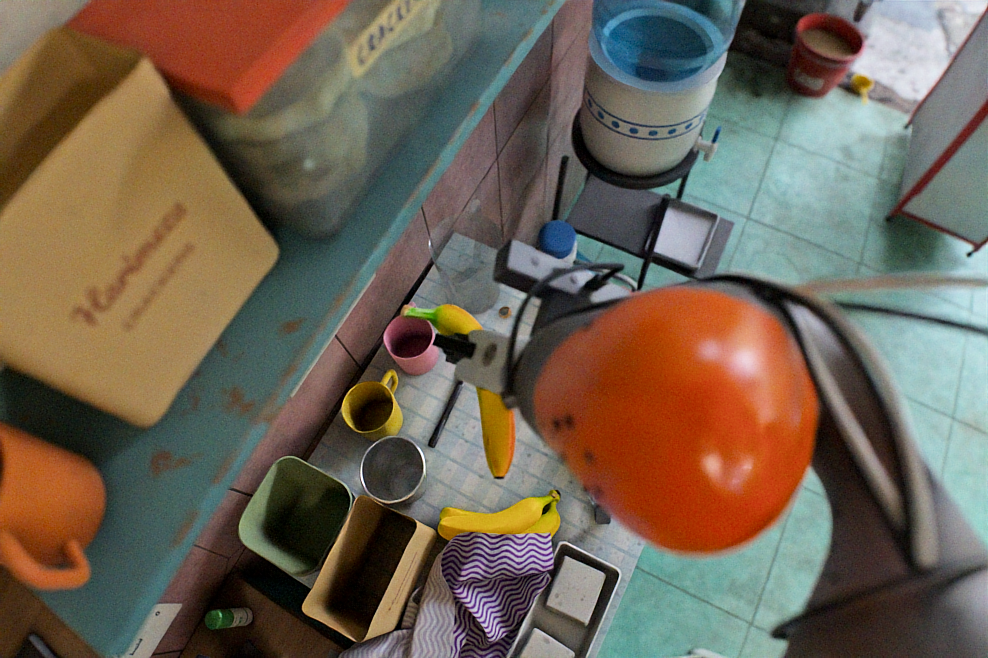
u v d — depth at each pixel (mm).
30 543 269
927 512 201
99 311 274
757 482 225
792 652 237
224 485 337
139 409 325
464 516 767
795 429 240
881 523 208
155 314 310
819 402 244
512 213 1377
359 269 386
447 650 727
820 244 1845
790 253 1837
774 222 1891
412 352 936
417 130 436
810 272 1802
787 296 278
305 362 367
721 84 2177
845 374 286
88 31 282
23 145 274
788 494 239
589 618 746
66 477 294
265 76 263
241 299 372
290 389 363
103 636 292
